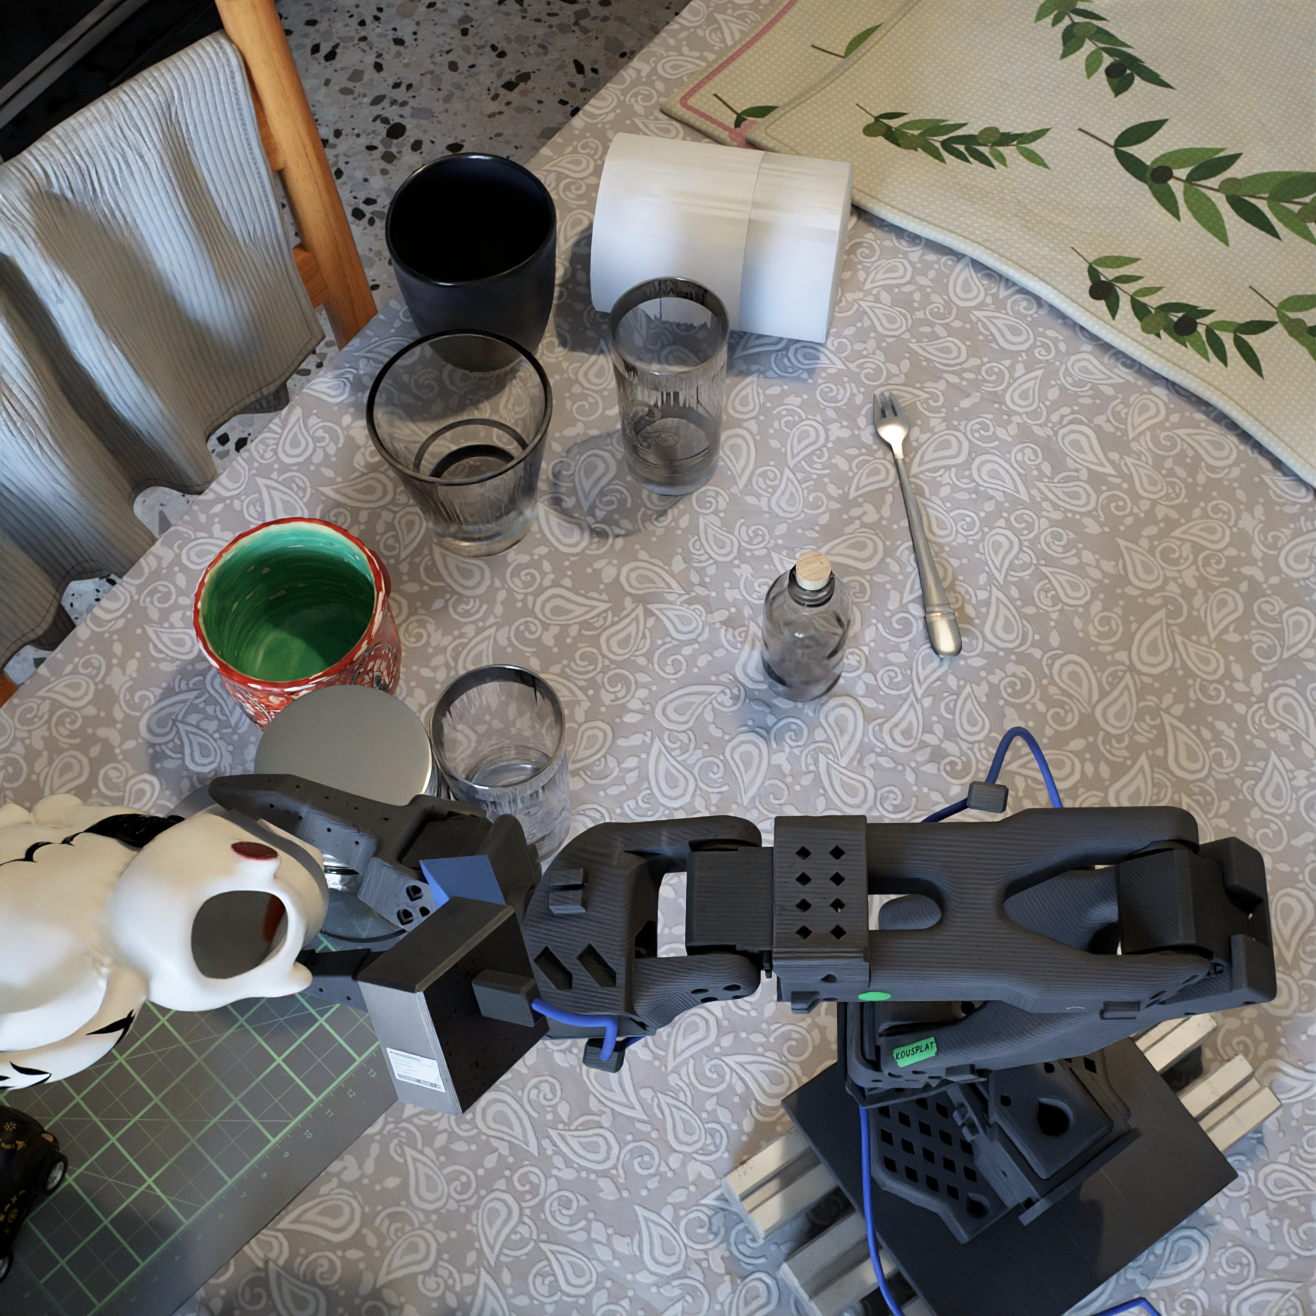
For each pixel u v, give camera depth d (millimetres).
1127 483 878
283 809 544
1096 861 537
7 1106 740
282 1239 729
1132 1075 716
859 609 850
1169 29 1000
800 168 853
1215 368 889
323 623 834
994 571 858
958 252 941
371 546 870
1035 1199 634
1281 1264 715
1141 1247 686
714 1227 729
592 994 518
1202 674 832
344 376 911
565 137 978
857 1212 701
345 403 904
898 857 527
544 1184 738
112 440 1048
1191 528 866
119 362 983
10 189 902
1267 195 946
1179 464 882
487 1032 460
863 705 829
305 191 1061
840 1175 701
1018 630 844
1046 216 936
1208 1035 729
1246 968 517
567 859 539
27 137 1787
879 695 831
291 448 893
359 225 1930
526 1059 761
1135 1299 665
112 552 1038
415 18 2065
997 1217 677
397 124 1992
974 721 824
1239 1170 733
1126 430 891
